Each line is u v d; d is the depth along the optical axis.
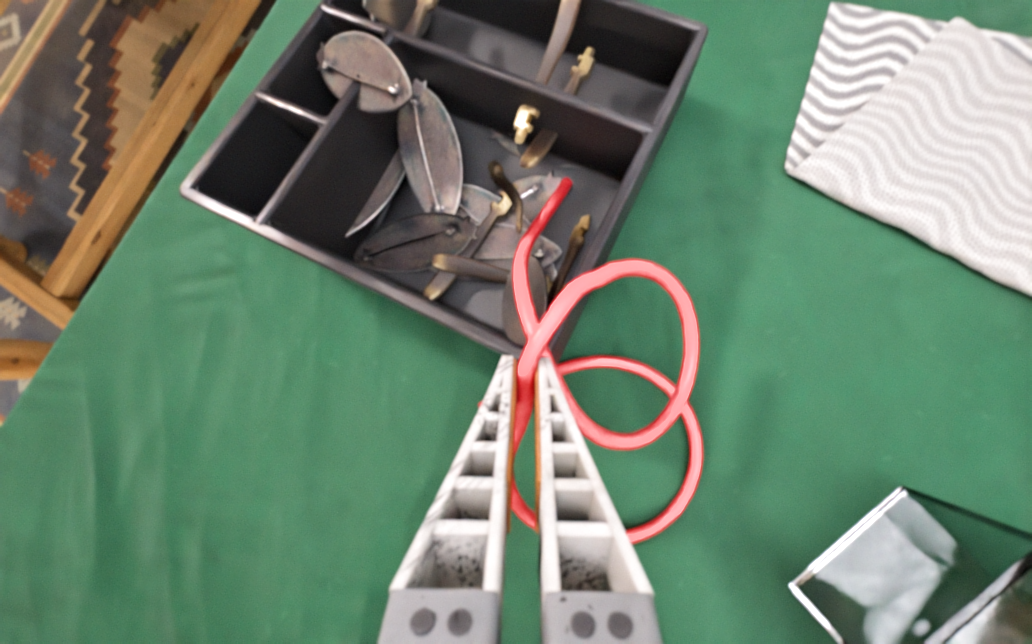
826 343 0.245
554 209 0.247
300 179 0.212
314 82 0.248
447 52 0.222
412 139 0.256
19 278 1.249
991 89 0.246
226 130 0.217
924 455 0.233
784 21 0.268
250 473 0.281
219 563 0.277
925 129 0.246
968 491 0.229
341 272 0.194
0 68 1.508
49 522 0.296
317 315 0.287
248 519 0.278
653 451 0.251
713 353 0.253
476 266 0.258
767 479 0.242
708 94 0.269
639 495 0.250
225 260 0.300
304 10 0.313
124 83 1.434
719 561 0.241
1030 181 0.238
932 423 0.235
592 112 0.210
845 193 0.242
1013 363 0.233
